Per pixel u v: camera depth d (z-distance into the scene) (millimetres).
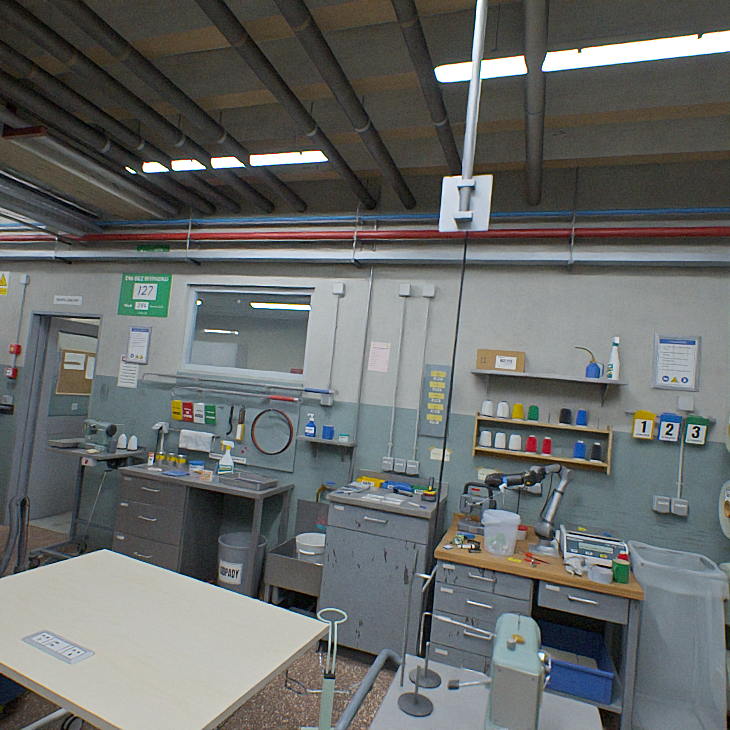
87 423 3850
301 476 3670
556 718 1073
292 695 2511
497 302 3323
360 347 3609
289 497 3643
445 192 1228
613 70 2450
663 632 2860
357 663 2864
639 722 2573
